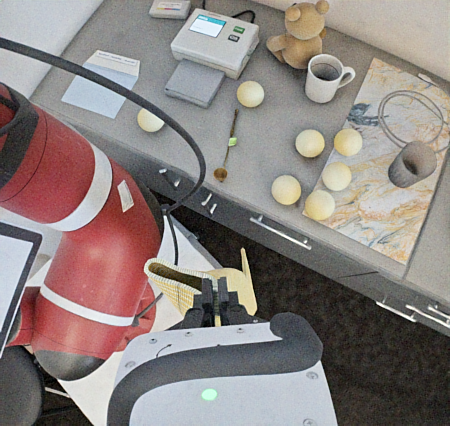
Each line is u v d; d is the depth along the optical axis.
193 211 1.715
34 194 0.285
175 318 0.755
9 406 0.884
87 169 0.329
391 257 0.710
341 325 1.537
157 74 0.861
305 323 0.057
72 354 0.395
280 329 0.061
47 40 0.843
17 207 0.291
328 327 1.540
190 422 0.116
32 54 0.157
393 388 1.446
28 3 0.724
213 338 0.172
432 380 1.434
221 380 0.138
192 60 0.830
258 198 0.766
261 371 0.051
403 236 0.718
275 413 0.119
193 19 0.815
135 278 0.437
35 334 0.409
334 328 1.536
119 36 0.904
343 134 0.720
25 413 0.876
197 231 1.691
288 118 0.803
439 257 0.702
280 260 1.628
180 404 0.126
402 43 0.772
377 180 0.750
